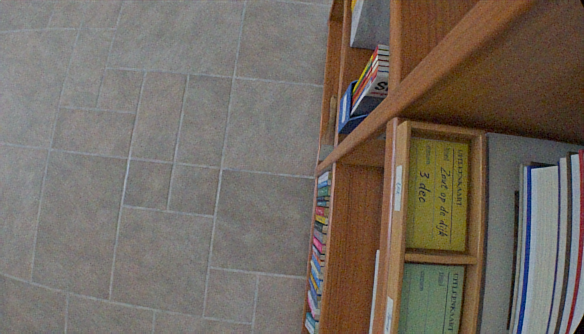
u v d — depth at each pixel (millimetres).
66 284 916
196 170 975
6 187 962
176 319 905
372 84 399
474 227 246
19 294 906
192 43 1042
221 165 979
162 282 922
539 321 203
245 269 930
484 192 243
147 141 989
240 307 912
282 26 1053
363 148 435
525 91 185
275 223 951
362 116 480
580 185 175
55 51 1040
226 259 934
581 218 171
